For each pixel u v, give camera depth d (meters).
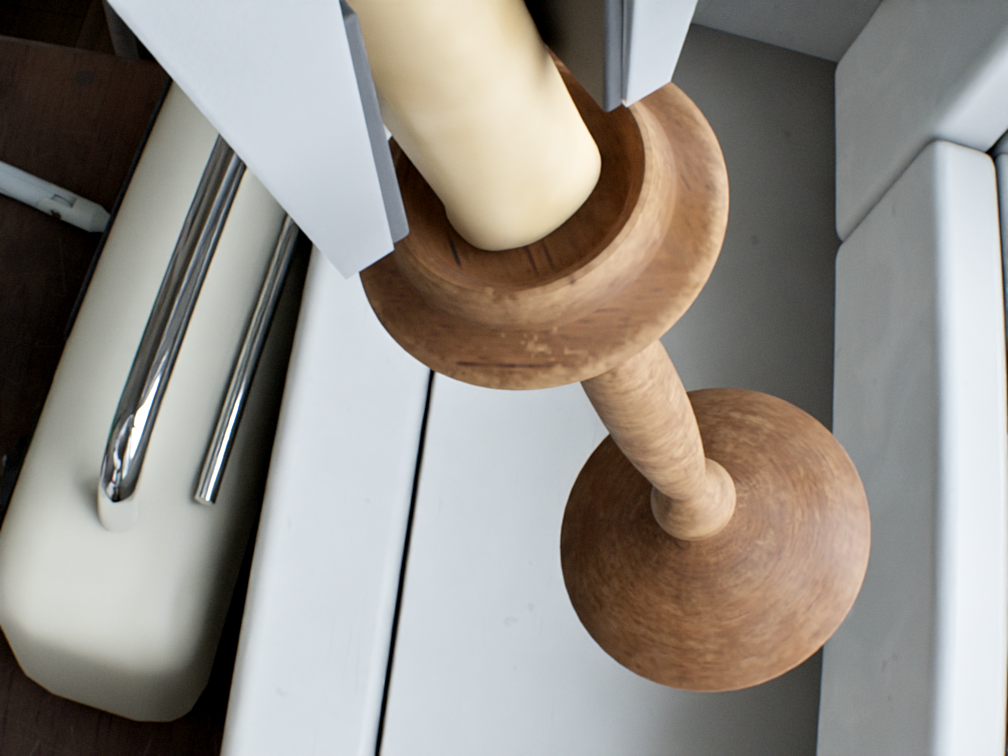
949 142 0.347
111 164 0.590
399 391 0.406
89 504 0.405
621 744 0.380
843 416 0.370
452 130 0.127
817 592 0.262
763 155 0.465
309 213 0.112
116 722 0.505
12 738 0.493
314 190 0.109
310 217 0.112
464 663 0.380
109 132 0.596
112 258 0.441
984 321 0.326
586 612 0.276
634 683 0.388
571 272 0.144
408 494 0.397
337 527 0.387
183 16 0.082
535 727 0.377
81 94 0.600
